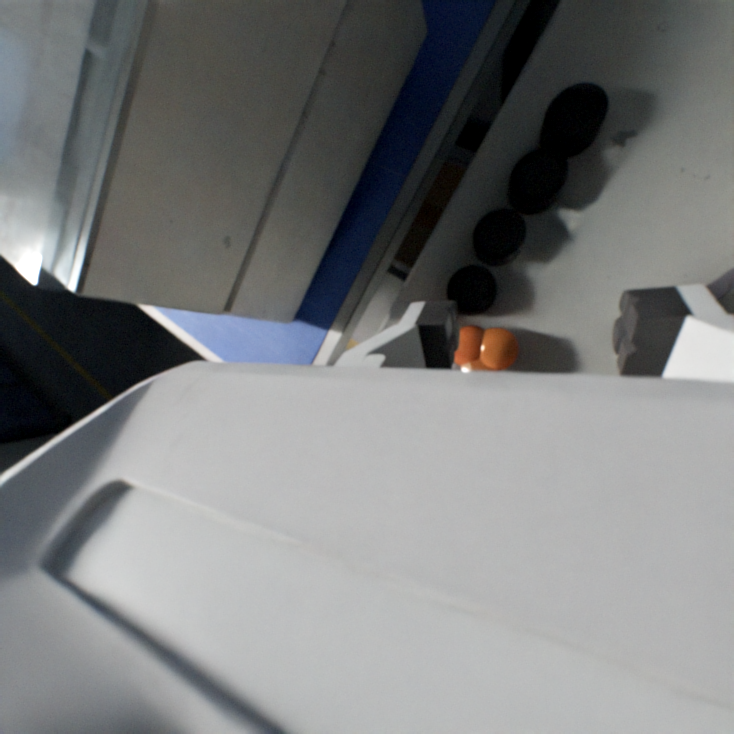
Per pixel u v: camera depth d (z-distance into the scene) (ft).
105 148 0.595
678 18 0.652
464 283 0.791
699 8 0.640
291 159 0.914
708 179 0.656
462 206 0.835
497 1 1.047
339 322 1.358
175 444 0.207
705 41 0.640
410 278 0.903
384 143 1.217
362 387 0.200
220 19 0.609
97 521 0.183
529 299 0.795
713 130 0.647
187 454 0.196
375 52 0.945
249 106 0.740
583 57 0.715
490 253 0.763
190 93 0.635
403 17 0.958
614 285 0.729
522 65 1.952
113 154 0.595
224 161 0.763
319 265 1.364
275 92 0.771
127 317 6.102
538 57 0.746
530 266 0.788
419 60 1.145
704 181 0.658
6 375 6.980
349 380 0.209
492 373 0.183
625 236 0.714
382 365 0.262
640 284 0.711
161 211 0.711
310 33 0.761
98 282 0.688
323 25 0.776
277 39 0.710
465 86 1.103
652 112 0.679
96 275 0.677
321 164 1.015
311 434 0.180
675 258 0.685
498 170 0.797
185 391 0.258
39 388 7.488
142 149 0.622
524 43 1.814
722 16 0.628
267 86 0.748
